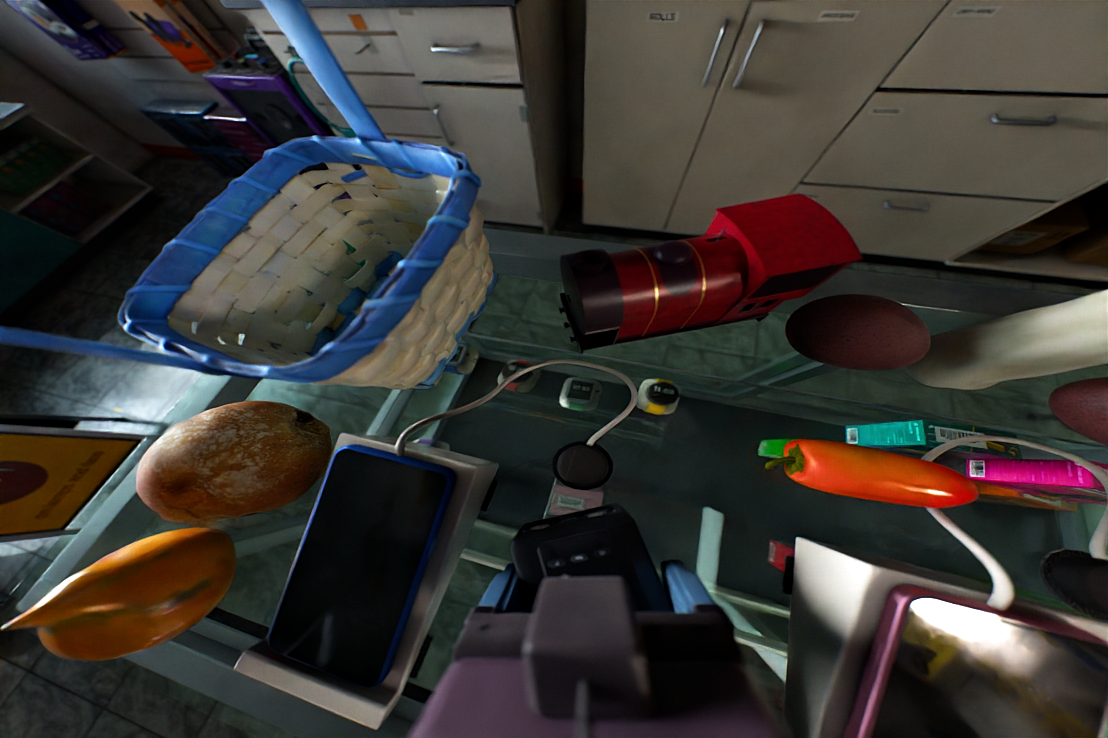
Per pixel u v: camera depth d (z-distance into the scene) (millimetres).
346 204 222
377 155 177
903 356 178
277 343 211
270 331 207
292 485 192
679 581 142
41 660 982
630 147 1039
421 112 1065
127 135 2003
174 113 1578
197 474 167
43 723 917
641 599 147
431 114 1064
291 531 377
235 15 1193
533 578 154
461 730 76
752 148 958
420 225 226
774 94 817
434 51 841
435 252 142
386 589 158
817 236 152
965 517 541
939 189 953
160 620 160
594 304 160
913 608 124
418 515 159
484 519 600
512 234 309
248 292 195
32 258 1547
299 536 392
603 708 76
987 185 913
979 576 507
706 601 126
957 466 573
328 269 229
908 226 1093
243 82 1126
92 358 1461
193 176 2005
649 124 956
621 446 635
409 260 131
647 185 1165
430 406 1228
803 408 637
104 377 1411
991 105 745
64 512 1017
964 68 696
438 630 933
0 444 894
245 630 201
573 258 154
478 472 168
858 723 127
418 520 159
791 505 569
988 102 741
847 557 146
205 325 180
